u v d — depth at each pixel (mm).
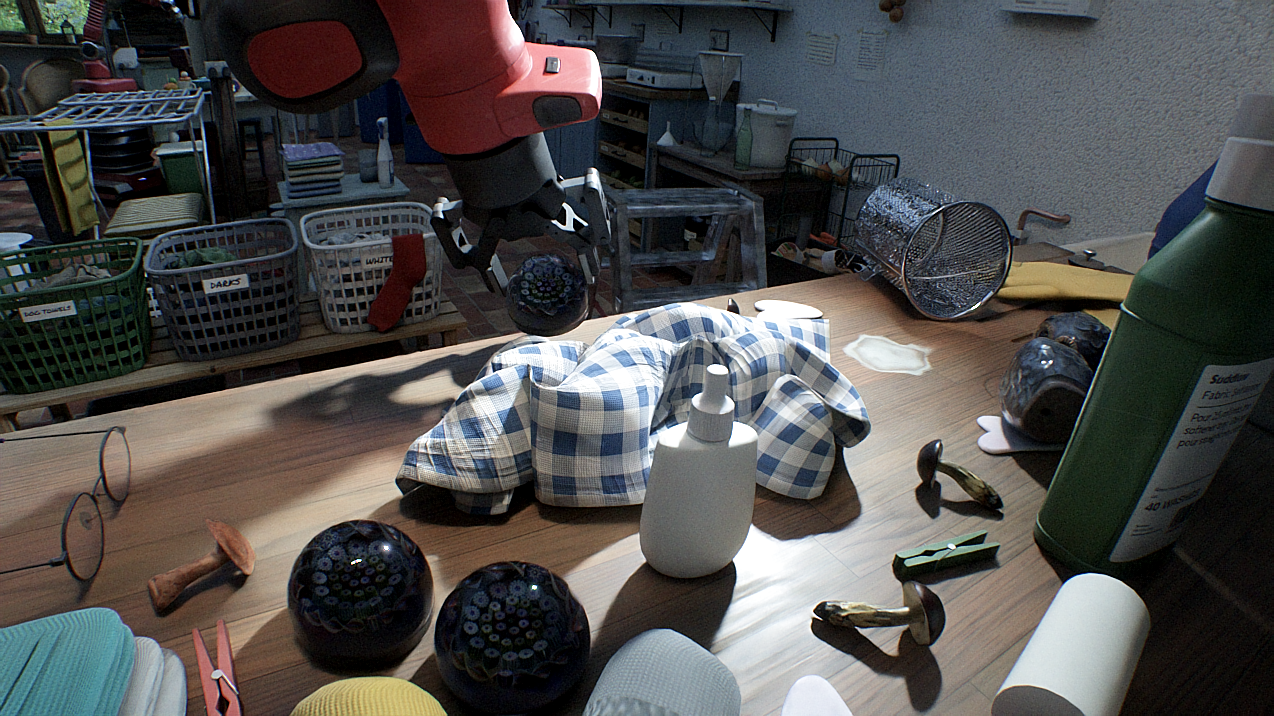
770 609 358
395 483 434
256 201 4170
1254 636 343
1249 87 1566
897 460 492
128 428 461
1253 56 1549
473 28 376
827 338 613
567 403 391
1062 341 557
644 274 3444
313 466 442
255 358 1690
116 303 1482
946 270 825
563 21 4871
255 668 297
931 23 2341
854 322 722
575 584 367
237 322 1655
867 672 321
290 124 7024
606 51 3633
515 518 413
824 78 2862
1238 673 320
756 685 313
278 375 2324
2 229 3689
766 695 308
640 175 3634
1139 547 362
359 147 6267
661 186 3271
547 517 416
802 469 429
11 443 433
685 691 254
